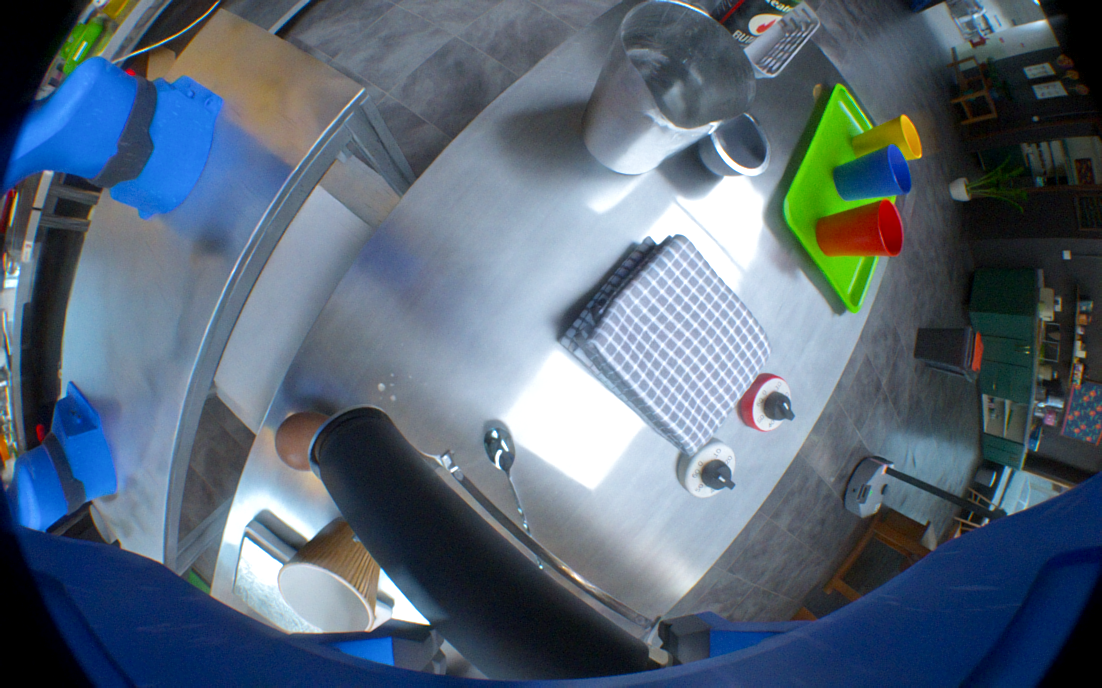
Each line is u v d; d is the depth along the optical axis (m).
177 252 0.240
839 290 0.407
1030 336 1.136
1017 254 1.213
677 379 0.312
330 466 0.083
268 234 0.293
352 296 0.314
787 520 1.504
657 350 0.311
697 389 0.320
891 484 1.760
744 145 0.355
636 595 0.413
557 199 0.344
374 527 0.073
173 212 0.231
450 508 0.081
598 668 0.054
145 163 0.149
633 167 0.330
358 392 0.323
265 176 0.261
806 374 0.432
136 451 0.232
